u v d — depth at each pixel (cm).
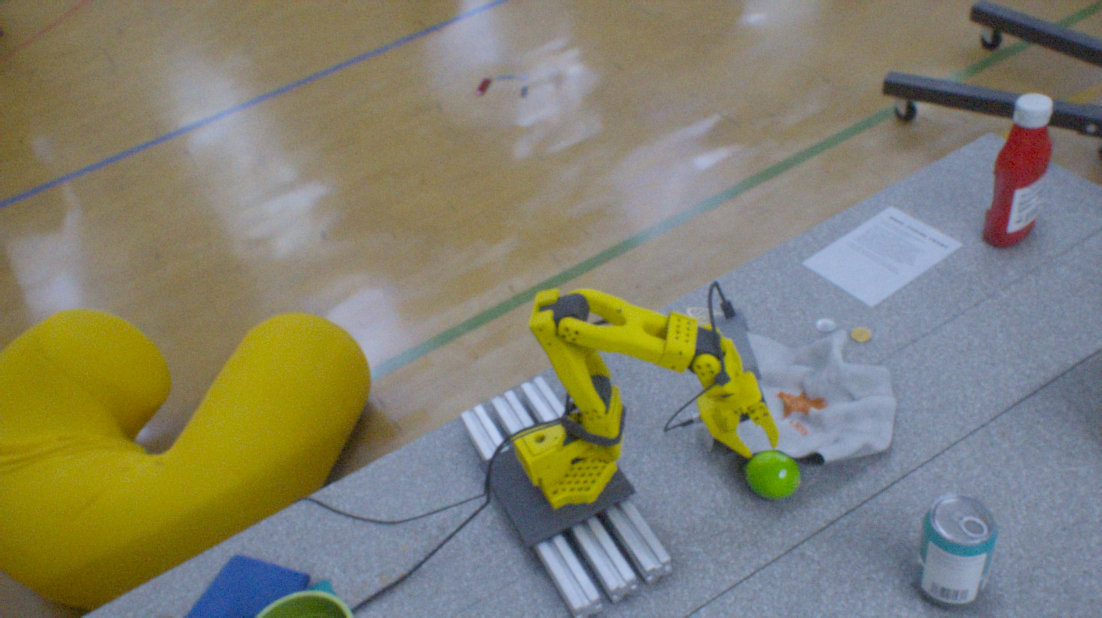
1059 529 99.2
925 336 121.2
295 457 216.6
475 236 303.4
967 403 112.6
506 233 301.9
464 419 119.5
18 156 392.2
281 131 372.0
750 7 383.3
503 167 329.1
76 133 398.6
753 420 97.9
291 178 346.0
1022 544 98.6
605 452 107.2
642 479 112.3
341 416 232.1
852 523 103.6
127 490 203.3
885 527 102.6
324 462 226.0
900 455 108.9
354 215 322.6
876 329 123.4
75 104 418.6
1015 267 127.4
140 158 374.6
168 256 322.9
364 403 245.6
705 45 367.2
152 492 202.4
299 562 111.6
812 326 125.6
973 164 144.4
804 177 298.0
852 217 140.1
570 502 106.6
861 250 134.5
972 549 87.5
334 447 230.2
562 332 92.3
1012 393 112.6
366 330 279.2
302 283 300.2
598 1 409.0
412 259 300.0
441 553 109.3
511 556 107.5
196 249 323.2
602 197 307.4
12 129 410.9
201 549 201.4
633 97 348.3
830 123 316.7
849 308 126.9
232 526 203.7
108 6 495.8
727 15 381.6
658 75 356.7
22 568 206.3
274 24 445.9
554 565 102.2
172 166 366.0
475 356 264.0
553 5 413.2
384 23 427.4
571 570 101.6
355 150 352.9
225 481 205.3
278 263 309.9
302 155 356.4
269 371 224.6
